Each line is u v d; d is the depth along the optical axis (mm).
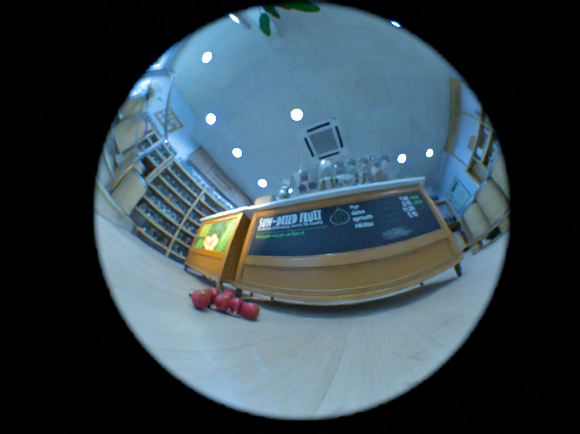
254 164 2747
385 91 1073
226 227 1051
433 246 369
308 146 2314
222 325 165
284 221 880
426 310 136
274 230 854
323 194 846
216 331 123
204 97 1458
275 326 264
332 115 1739
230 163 2671
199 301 197
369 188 761
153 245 880
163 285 172
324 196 862
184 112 1393
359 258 527
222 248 873
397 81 782
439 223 410
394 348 65
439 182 2143
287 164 2745
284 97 1490
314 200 903
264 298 931
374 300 650
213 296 298
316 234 723
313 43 551
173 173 1302
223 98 1305
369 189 768
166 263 573
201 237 1126
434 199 1730
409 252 427
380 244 537
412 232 486
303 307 679
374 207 697
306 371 62
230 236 939
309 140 2199
